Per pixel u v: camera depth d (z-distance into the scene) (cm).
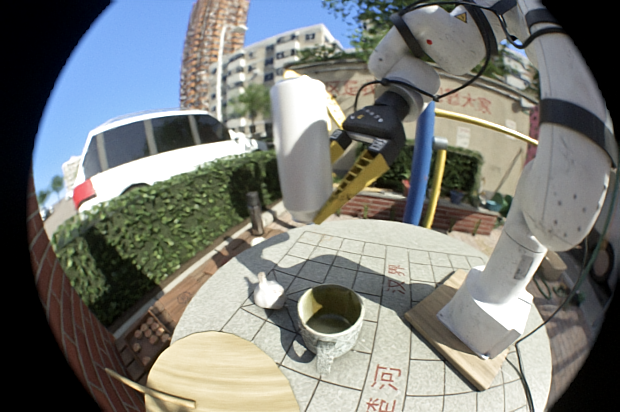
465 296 19.4
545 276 77.9
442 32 11.4
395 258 40.7
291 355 20.1
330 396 14.4
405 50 17.5
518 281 12.5
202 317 23.5
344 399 13.9
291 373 17.4
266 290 26.4
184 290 53.5
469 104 174.9
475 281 20.1
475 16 6.7
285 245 46.1
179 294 51.0
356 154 243.9
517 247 12.8
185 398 9.1
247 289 31.5
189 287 55.5
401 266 37.9
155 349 28.8
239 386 13.9
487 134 180.5
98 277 40.9
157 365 11.6
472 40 9.9
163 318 41.9
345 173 287.6
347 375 17.3
